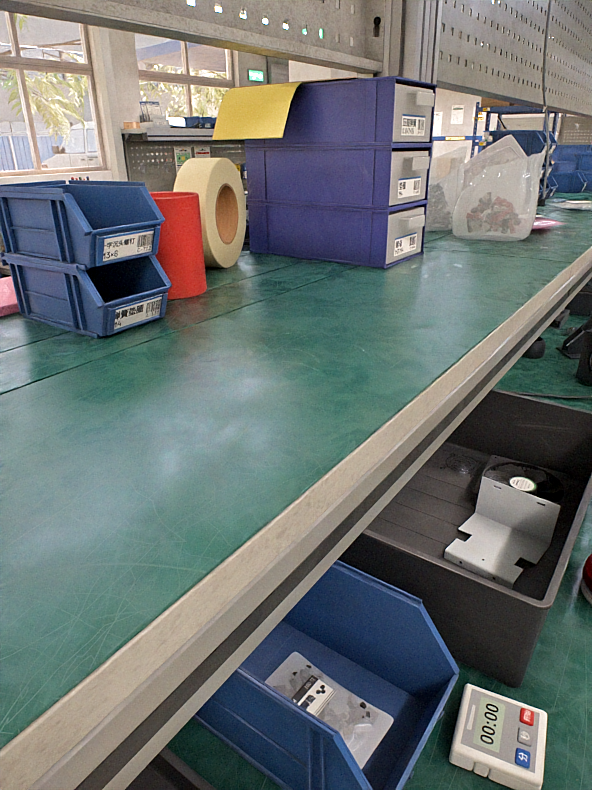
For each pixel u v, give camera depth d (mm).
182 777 433
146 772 457
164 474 271
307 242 765
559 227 1038
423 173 754
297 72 5227
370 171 670
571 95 1611
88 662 172
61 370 400
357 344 443
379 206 680
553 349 1394
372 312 526
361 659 545
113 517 240
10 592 200
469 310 528
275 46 565
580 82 1670
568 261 740
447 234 968
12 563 214
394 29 721
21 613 191
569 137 6517
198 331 480
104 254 442
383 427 318
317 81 672
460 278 653
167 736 208
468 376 439
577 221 1116
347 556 595
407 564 546
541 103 1364
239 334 470
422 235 787
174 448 295
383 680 535
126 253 461
